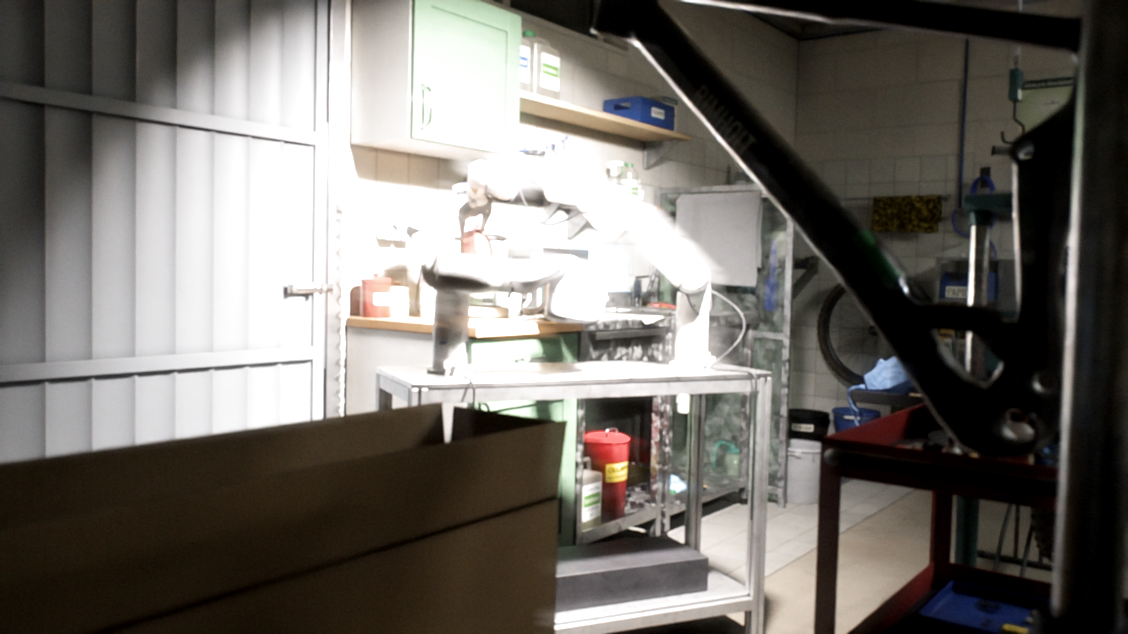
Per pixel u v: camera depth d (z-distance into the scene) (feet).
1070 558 2.355
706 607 8.490
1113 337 2.287
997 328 2.991
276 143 9.265
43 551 2.162
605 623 8.059
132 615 2.373
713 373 8.427
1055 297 2.904
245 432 3.390
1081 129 2.337
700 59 3.639
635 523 11.553
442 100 9.822
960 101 17.584
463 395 7.407
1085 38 2.329
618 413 14.644
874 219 18.326
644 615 8.219
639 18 3.766
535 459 3.647
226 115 8.806
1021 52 16.917
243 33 8.909
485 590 3.478
